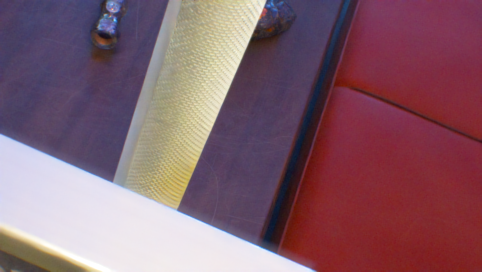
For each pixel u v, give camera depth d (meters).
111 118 0.684
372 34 1.291
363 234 1.046
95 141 0.666
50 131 0.660
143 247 0.254
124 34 0.746
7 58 0.692
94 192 0.261
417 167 1.141
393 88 1.227
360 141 1.144
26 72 0.689
